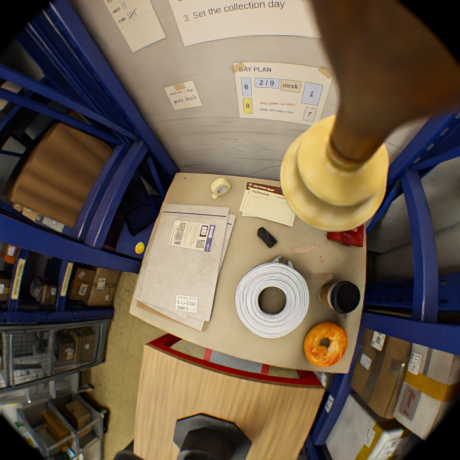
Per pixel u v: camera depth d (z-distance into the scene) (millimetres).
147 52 220
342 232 368
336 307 245
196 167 647
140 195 870
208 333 365
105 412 883
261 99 309
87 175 393
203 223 448
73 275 963
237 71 254
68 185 338
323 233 393
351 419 275
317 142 58
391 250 852
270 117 351
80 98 264
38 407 486
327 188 61
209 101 344
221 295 392
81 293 1000
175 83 301
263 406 248
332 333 280
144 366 321
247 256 413
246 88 290
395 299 313
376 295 407
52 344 674
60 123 258
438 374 108
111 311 1277
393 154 293
